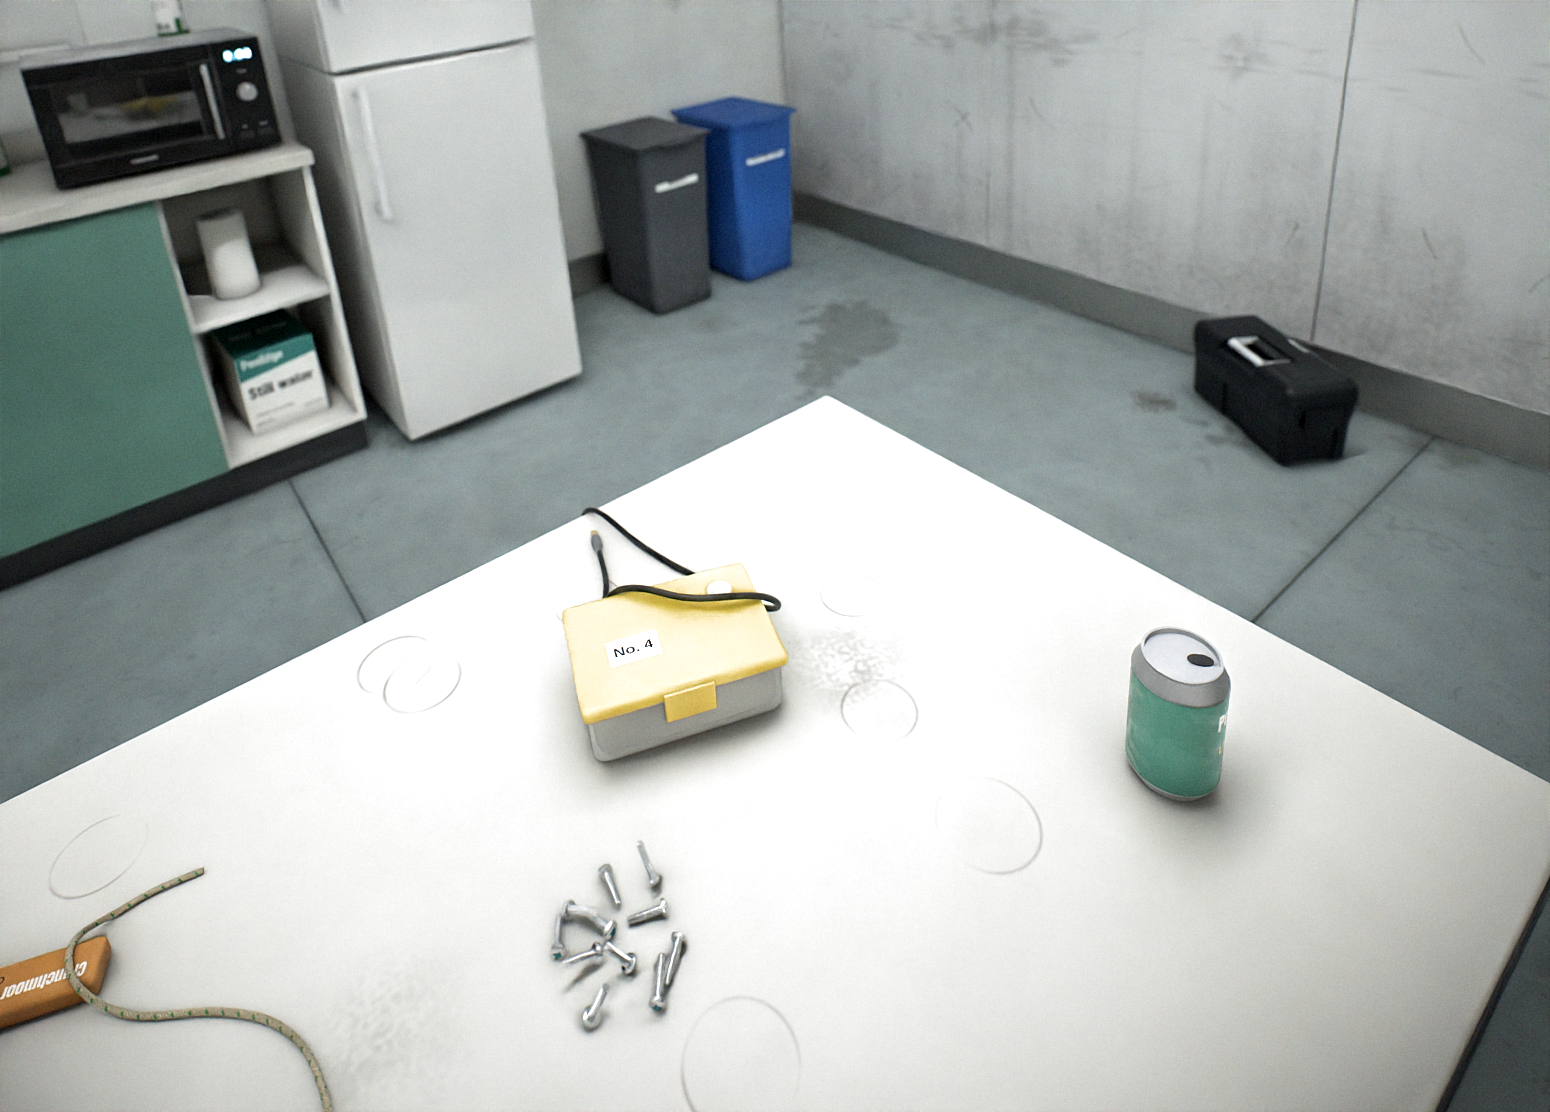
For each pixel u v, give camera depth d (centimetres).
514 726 81.8
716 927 64.5
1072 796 71.3
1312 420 216.1
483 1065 58.0
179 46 220.1
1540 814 66.9
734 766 76.2
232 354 246.8
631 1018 59.7
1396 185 222.9
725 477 113.9
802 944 63.0
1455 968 58.4
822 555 99.2
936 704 80.2
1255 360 229.2
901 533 101.4
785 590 94.7
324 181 264.8
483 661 89.3
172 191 215.1
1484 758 71.3
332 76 229.8
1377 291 232.0
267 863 71.8
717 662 78.3
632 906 66.3
